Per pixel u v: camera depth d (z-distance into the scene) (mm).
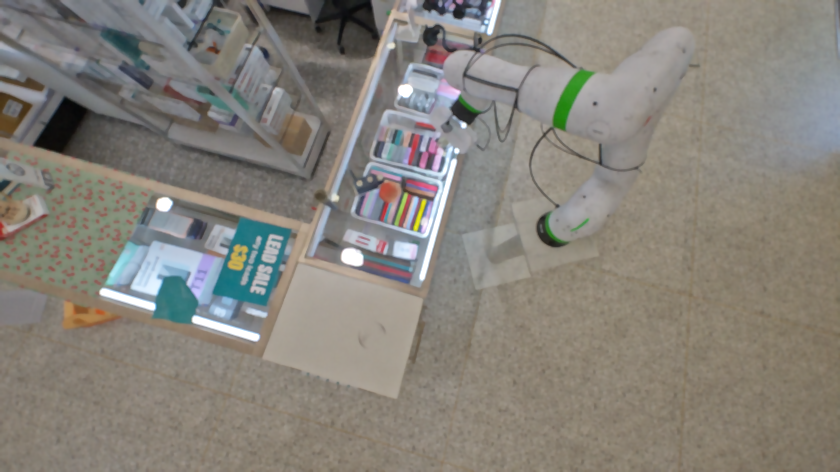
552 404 1726
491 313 1840
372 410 1707
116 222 977
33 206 968
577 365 1776
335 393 1725
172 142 2082
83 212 983
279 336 901
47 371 1733
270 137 1473
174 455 1643
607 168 805
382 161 1139
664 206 2017
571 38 2332
